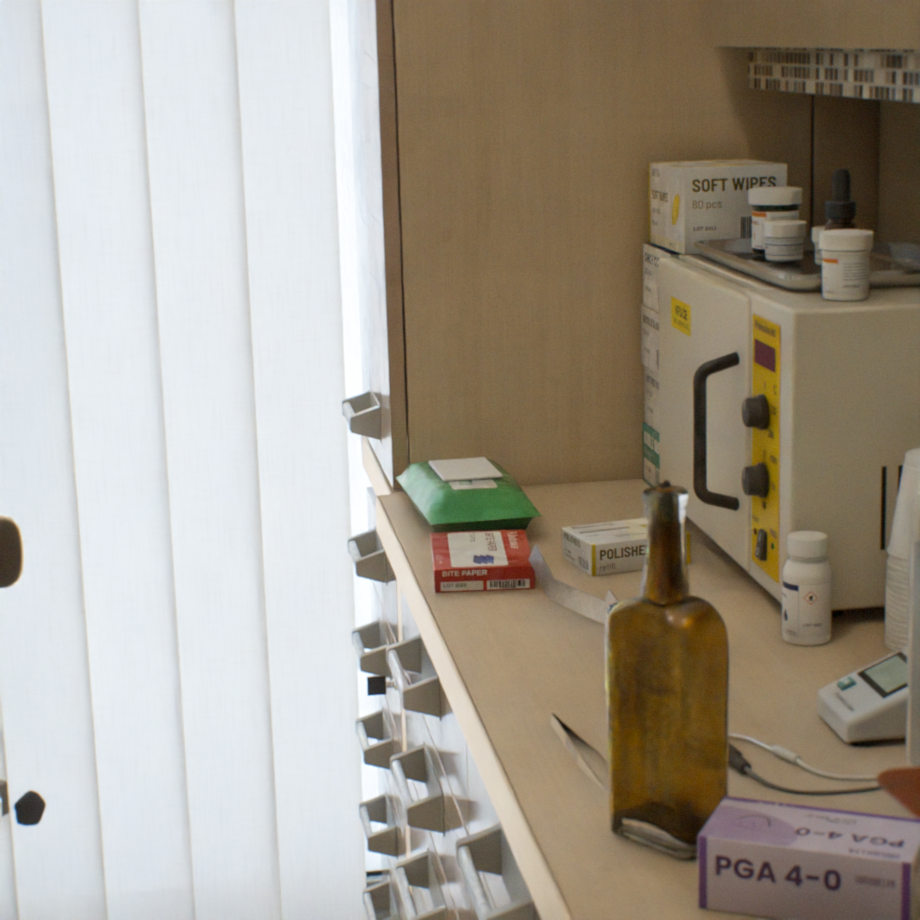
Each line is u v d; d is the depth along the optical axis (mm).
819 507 1588
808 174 2120
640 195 2098
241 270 2417
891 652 1545
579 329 2119
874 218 2141
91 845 2545
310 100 2392
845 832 1096
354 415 2214
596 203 2093
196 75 2372
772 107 2099
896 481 1592
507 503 1910
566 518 1995
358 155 2294
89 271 2407
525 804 1264
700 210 1933
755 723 1398
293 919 2627
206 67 2368
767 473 1634
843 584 1605
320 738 2571
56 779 2531
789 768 1312
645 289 2094
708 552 1852
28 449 2438
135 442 2450
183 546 2500
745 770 1300
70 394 2440
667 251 2009
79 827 2542
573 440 2144
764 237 1841
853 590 1607
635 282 2117
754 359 1654
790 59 1918
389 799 2388
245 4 2369
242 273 2418
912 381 1576
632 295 2120
